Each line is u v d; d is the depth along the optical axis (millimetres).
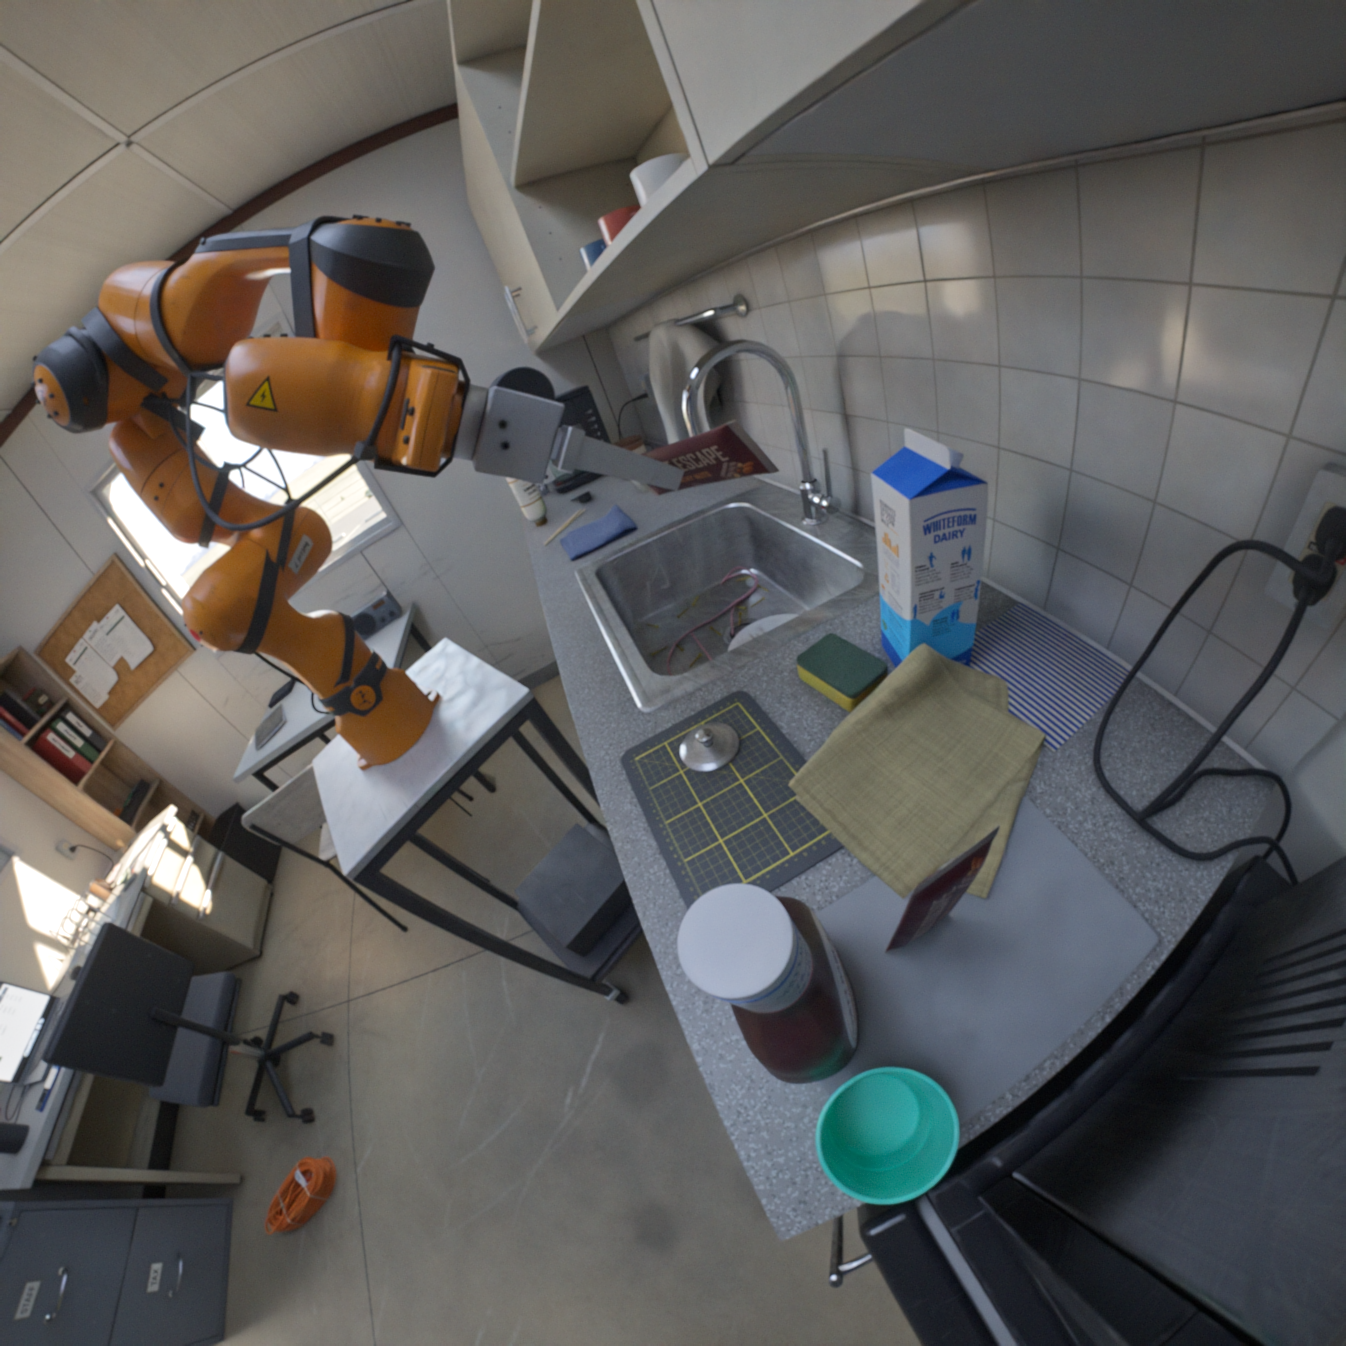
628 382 1585
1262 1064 83
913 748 416
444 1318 445
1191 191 108
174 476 314
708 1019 305
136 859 1090
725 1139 771
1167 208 128
